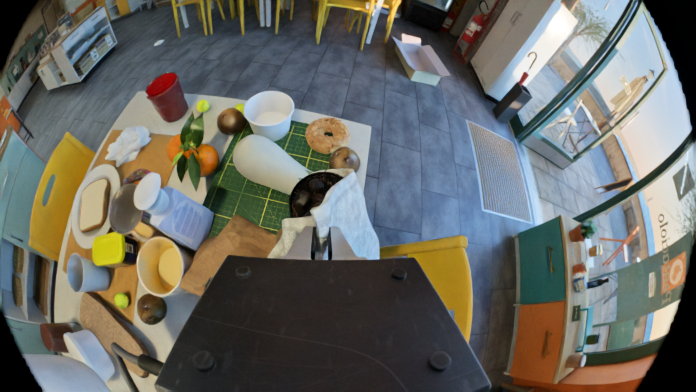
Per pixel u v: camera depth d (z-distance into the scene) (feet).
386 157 4.548
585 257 2.634
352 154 1.246
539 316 2.677
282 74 5.174
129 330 0.644
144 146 1.180
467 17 8.065
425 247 1.499
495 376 2.788
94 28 3.567
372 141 4.665
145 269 0.775
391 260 0.295
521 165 5.529
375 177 4.292
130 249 0.835
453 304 1.128
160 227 0.671
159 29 5.942
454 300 1.133
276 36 6.045
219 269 0.247
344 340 0.167
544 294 2.784
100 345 0.482
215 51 5.347
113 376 0.472
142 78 4.523
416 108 5.452
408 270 0.272
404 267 0.279
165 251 0.930
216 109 1.408
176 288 0.743
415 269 0.274
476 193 4.623
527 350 2.540
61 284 0.561
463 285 1.106
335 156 1.226
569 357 1.590
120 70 4.596
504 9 4.742
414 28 8.347
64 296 0.538
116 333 0.588
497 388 2.638
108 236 0.752
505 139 5.852
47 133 2.845
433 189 4.426
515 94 5.209
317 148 1.319
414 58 6.734
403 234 3.889
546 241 3.166
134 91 4.268
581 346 1.691
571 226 2.864
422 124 5.217
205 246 0.933
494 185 4.847
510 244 4.215
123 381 0.493
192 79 4.702
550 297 2.602
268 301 0.207
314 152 1.372
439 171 4.666
